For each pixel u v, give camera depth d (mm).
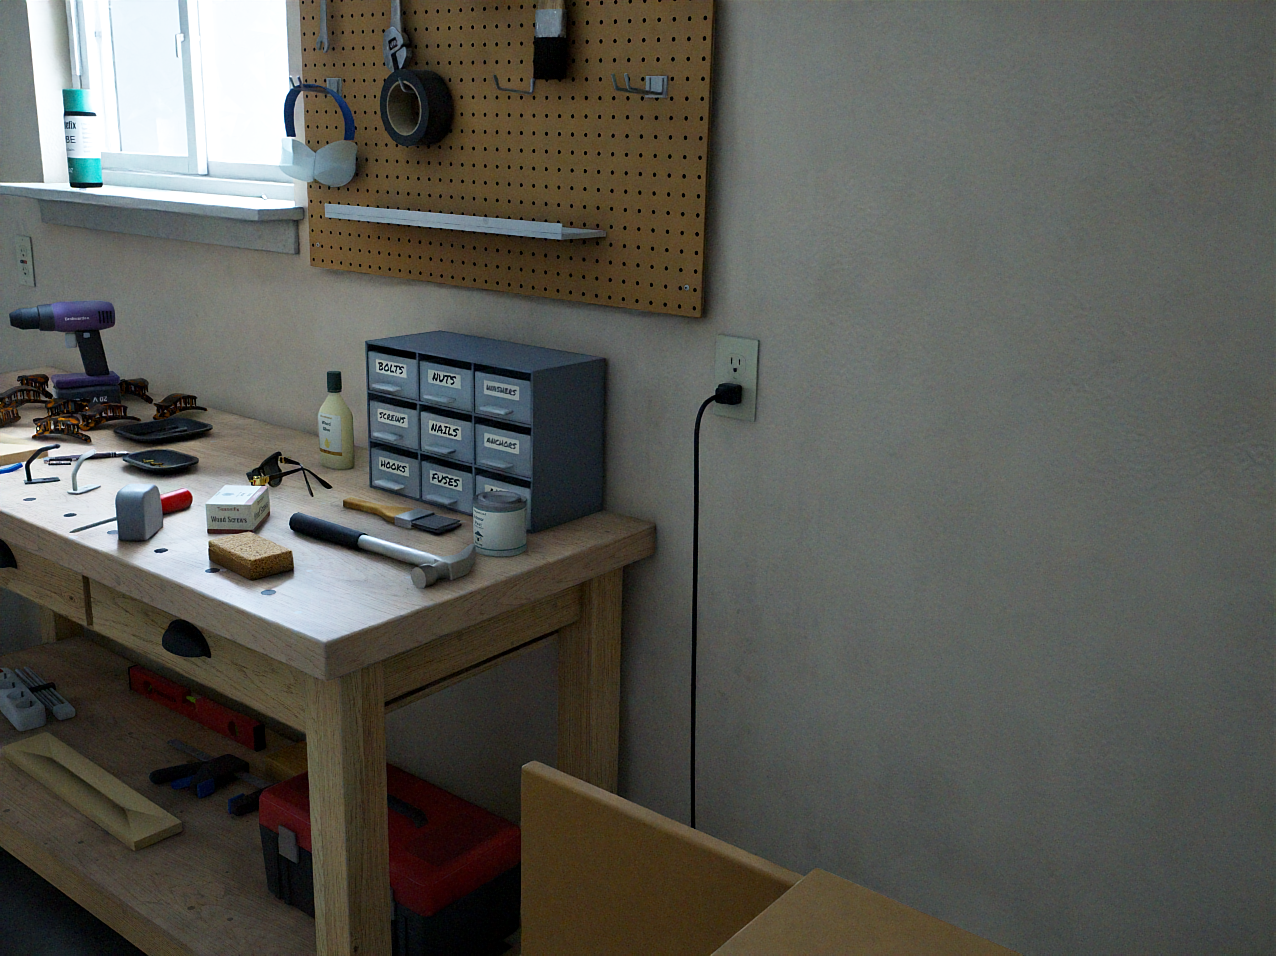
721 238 1731
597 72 1778
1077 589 1511
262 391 2464
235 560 1631
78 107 2628
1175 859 1500
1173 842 1497
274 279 2371
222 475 2090
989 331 1517
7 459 2115
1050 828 1593
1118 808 1532
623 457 1917
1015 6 1424
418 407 1931
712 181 1722
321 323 2309
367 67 2068
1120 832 1536
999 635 1586
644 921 286
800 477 1725
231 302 2471
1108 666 1505
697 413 1814
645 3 1705
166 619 1746
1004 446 1534
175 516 1867
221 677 1685
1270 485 1354
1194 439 1394
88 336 2489
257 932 1935
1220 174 1326
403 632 1521
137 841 2140
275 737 2551
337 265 2212
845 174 1596
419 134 1951
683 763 1961
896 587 1665
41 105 2790
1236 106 1305
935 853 1707
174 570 1643
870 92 1553
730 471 1797
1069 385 1469
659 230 1764
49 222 2823
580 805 292
